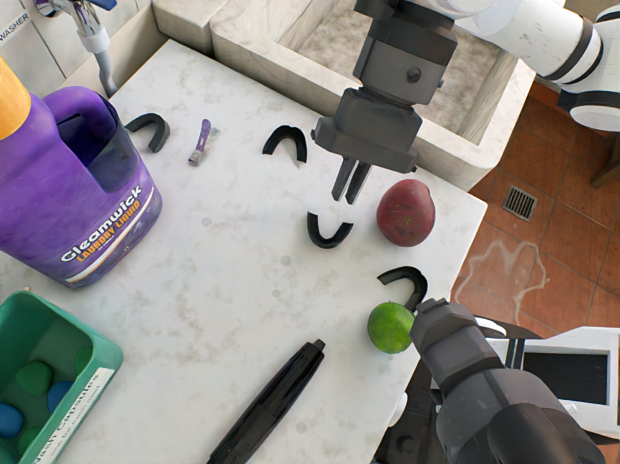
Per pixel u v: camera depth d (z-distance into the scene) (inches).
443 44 14.84
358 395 18.57
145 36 25.81
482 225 60.17
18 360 17.10
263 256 20.49
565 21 16.03
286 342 19.12
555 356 26.82
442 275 21.00
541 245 59.91
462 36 38.76
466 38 38.72
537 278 57.99
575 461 7.20
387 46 15.06
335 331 19.51
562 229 61.25
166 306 19.18
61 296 18.85
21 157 11.51
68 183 13.21
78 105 13.21
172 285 19.56
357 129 16.98
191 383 18.09
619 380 53.67
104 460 16.61
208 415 17.68
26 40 18.04
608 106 16.88
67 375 17.55
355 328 19.64
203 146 21.69
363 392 18.63
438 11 14.56
